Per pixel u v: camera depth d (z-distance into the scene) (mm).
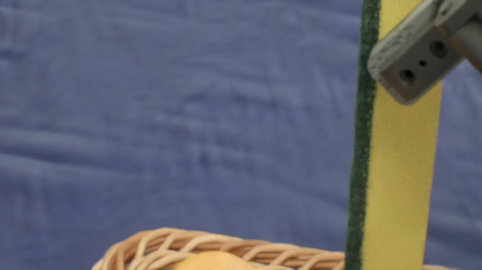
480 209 886
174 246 717
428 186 492
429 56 437
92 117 965
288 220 881
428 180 490
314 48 1024
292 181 910
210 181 911
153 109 971
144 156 932
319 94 981
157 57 1019
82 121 962
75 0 1079
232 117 963
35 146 942
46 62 1016
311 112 966
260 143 941
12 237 873
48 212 891
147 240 714
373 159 488
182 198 899
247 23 1050
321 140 942
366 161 488
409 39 444
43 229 878
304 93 982
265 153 932
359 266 517
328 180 910
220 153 933
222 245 713
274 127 954
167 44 1031
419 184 492
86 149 939
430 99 470
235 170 920
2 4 1076
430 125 476
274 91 985
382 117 477
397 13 452
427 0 437
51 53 1025
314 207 890
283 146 938
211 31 1043
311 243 865
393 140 482
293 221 880
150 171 920
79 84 995
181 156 931
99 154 935
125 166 924
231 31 1043
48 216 888
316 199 896
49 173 920
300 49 1023
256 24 1049
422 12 436
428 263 849
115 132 952
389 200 498
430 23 433
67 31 1046
